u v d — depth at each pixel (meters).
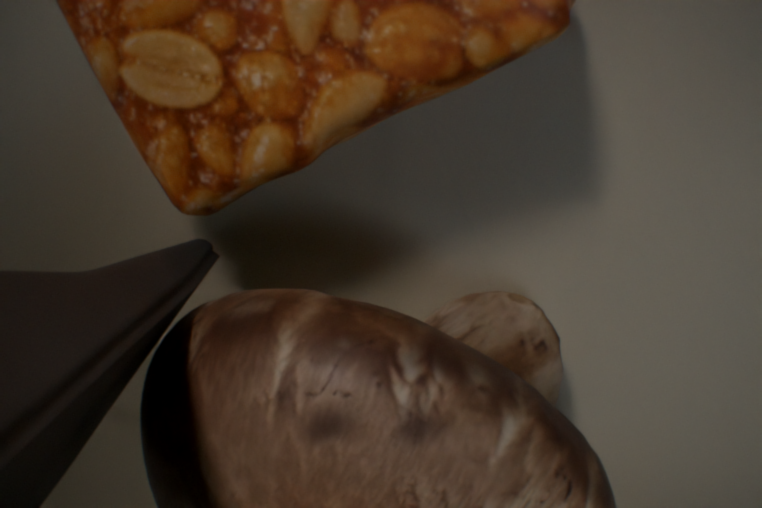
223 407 0.070
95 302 0.063
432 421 0.067
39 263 0.110
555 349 0.091
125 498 0.121
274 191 0.100
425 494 0.068
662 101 0.087
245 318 0.073
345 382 0.067
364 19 0.076
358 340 0.069
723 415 0.097
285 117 0.081
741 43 0.083
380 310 0.072
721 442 0.098
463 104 0.092
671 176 0.090
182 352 0.076
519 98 0.090
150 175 0.103
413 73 0.077
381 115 0.080
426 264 0.099
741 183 0.088
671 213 0.091
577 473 0.072
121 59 0.082
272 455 0.068
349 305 0.072
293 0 0.077
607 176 0.091
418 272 0.099
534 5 0.073
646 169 0.090
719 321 0.093
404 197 0.097
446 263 0.098
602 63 0.087
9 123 0.105
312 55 0.078
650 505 0.103
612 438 0.101
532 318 0.090
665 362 0.096
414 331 0.071
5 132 0.105
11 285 0.057
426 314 0.101
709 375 0.096
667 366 0.096
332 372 0.068
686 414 0.098
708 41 0.084
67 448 0.069
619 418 0.100
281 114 0.081
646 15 0.085
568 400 0.100
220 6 0.078
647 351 0.096
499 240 0.096
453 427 0.068
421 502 0.068
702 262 0.092
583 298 0.096
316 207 0.099
